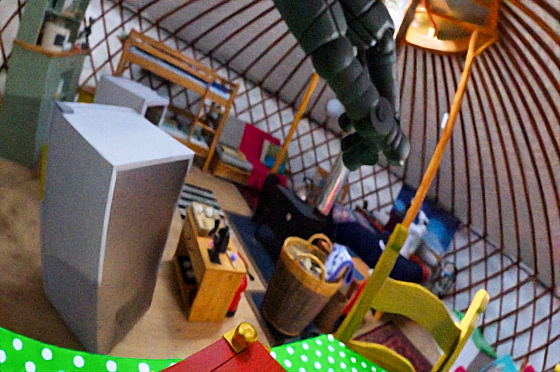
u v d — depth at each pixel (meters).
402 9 1.903
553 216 1.160
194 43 3.882
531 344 1.254
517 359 1.354
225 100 3.331
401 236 0.591
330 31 0.079
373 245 2.712
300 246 1.796
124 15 2.623
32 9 0.782
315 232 2.381
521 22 0.755
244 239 2.511
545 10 0.441
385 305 0.611
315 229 2.360
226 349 0.172
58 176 0.574
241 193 3.675
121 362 0.265
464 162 2.714
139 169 0.642
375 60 0.090
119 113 0.861
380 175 4.839
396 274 2.376
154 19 3.128
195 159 3.862
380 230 3.561
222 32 3.578
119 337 0.864
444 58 2.096
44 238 0.648
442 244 3.540
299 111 2.860
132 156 0.622
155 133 0.912
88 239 0.578
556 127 0.850
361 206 5.028
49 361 0.174
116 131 0.695
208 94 3.165
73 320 0.688
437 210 3.759
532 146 1.287
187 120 4.539
